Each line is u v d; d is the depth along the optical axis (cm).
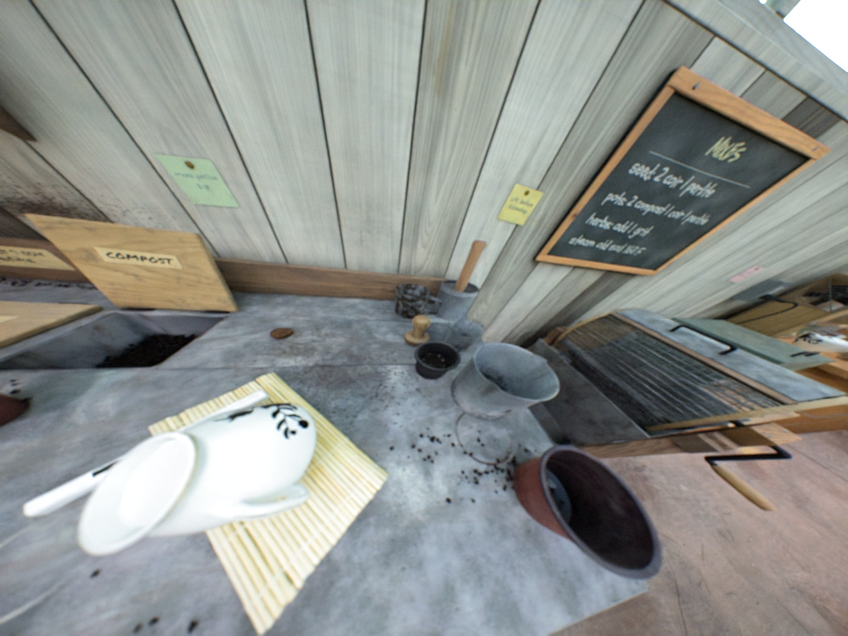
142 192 31.1
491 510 18.2
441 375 29.6
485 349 26.1
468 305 45.4
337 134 28.5
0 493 14.5
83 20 19.7
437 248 45.7
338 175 32.4
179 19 20.3
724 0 24.8
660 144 33.6
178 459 11.6
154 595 12.1
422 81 25.5
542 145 32.4
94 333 30.2
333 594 13.1
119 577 12.4
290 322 37.9
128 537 9.0
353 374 29.4
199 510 10.5
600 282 63.0
